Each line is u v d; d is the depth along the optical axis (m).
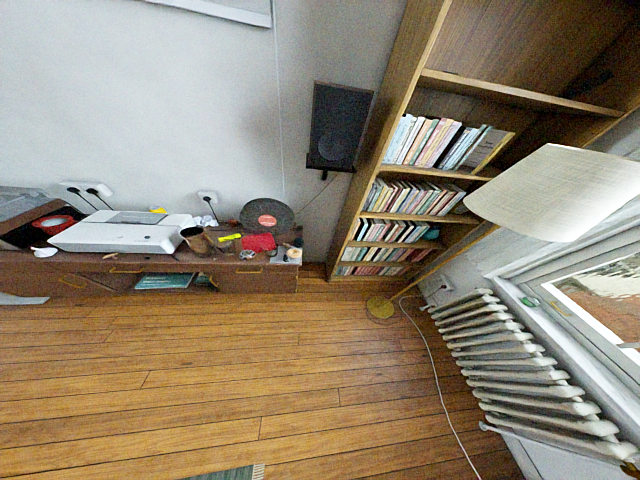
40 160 0.856
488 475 0.899
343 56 0.635
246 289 1.282
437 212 1.045
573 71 0.703
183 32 0.566
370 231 1.152
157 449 0.825
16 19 0.525
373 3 0.545
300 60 0.636
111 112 0.722
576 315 0.830
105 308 1.259
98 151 0.840
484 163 0.773
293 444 0.892
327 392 1.066
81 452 0.792
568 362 0.760
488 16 0.572
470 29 0.593
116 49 0.586
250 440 0.883
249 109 0.745
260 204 0.961
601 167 0.386
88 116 0.727
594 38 0.630
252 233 1.139
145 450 0.819
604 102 0.652
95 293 1.160
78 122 0.742
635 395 0.668
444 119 0.625
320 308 1.479
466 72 0.683
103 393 0.940
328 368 1.161
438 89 0.695
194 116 0.752
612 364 0.725
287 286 1.289
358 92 0.560
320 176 1.035
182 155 0.882
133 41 0.574
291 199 1.162
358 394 1.078
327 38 0.597
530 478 0.889
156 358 1.082
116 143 0.817
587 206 0.426
